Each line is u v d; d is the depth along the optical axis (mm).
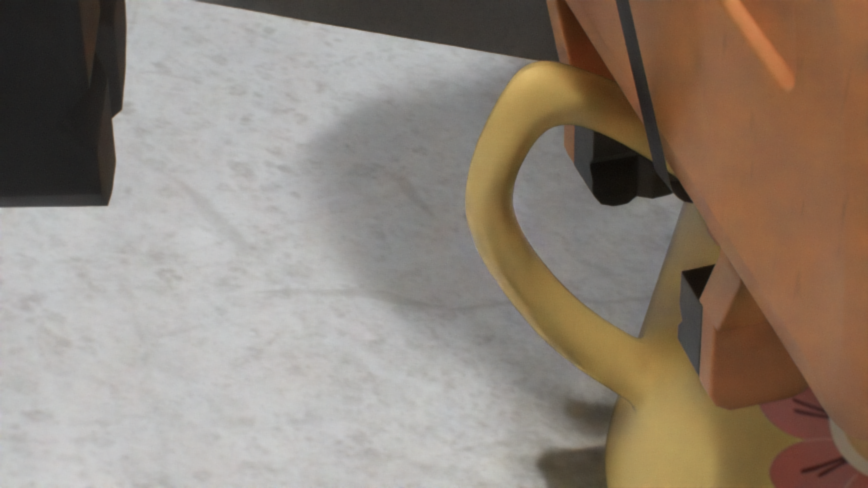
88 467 446
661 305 446
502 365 498
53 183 142
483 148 418
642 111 369
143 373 471
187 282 498
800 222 322
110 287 491
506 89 415
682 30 352
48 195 142
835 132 305
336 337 493
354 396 479
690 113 354
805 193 319
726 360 395
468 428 479
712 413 430
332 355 488
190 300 493
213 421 464
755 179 335
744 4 334
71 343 474
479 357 498
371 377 485
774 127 325
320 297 503
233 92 560
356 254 519
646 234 550
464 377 492
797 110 317
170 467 450
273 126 552
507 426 482
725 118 341
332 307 501
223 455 456
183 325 486
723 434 429
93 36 139
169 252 505
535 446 479
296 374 481
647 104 364
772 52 327
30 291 484
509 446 477
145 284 494
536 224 543
